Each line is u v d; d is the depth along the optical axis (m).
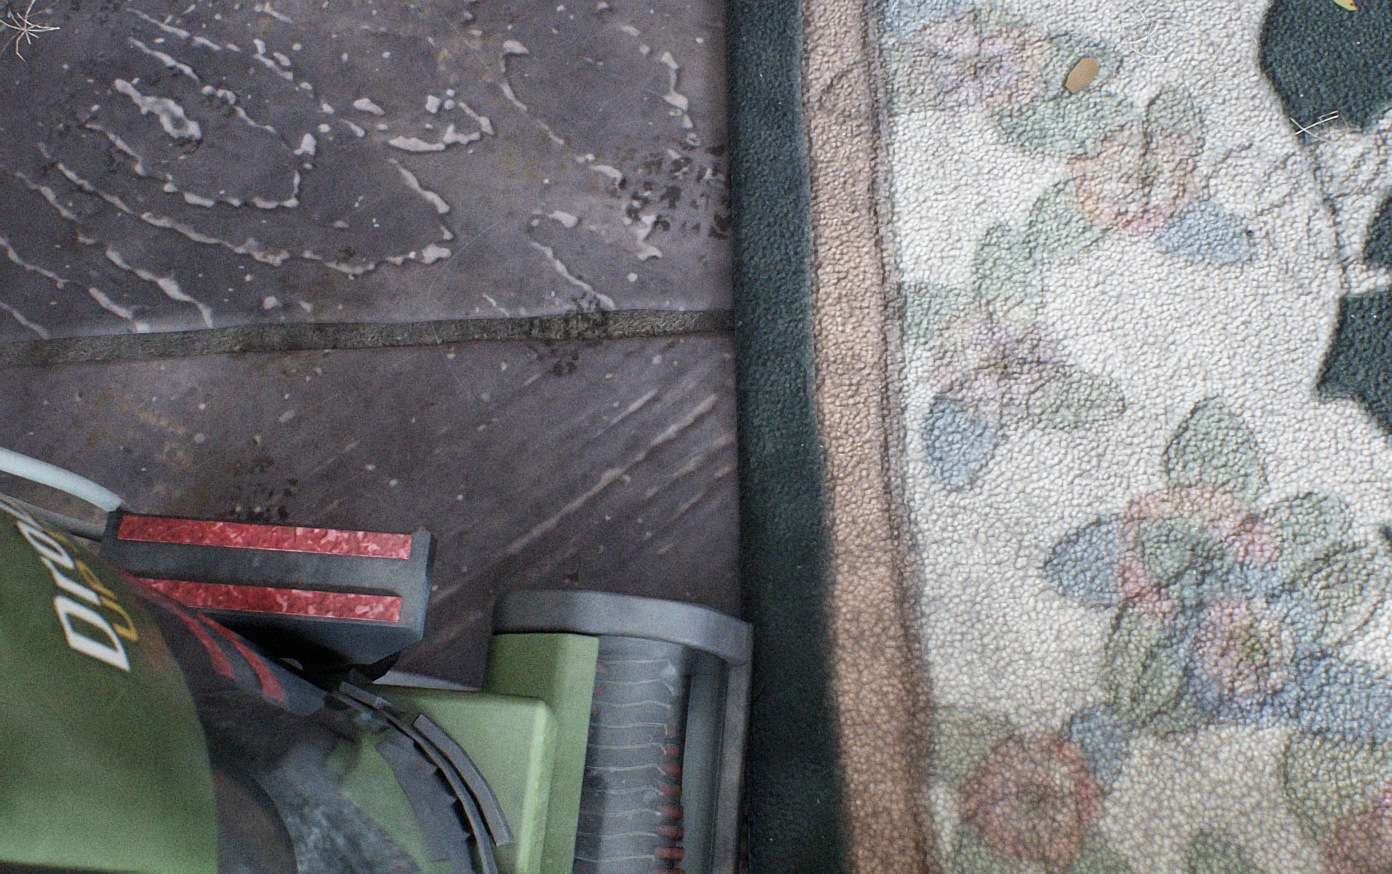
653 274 0.800
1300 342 0.740
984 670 0.691
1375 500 0.706
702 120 0.835
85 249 0.837
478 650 0.729
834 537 0.722
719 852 0.638
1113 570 0.704
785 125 0.814
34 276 0.833
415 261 0.815
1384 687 0.673
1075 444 0.730
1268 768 0.664
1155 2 0.824
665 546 0.740
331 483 0.770
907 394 0.748
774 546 0.723
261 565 0.453
